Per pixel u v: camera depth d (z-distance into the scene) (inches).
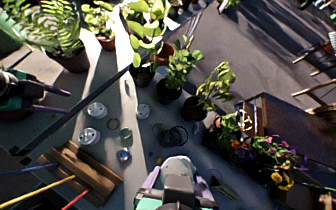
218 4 112.16
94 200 13.01
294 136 44.48
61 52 18.09
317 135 48.46
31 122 17.16
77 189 12.99
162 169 9.29
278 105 49.20
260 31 113.21
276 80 86.61
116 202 16.20
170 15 35.74
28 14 15.03
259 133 54.26
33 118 17.42
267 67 90.37
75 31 17.15
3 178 31.60
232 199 19.35
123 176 17.61
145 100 23.46
